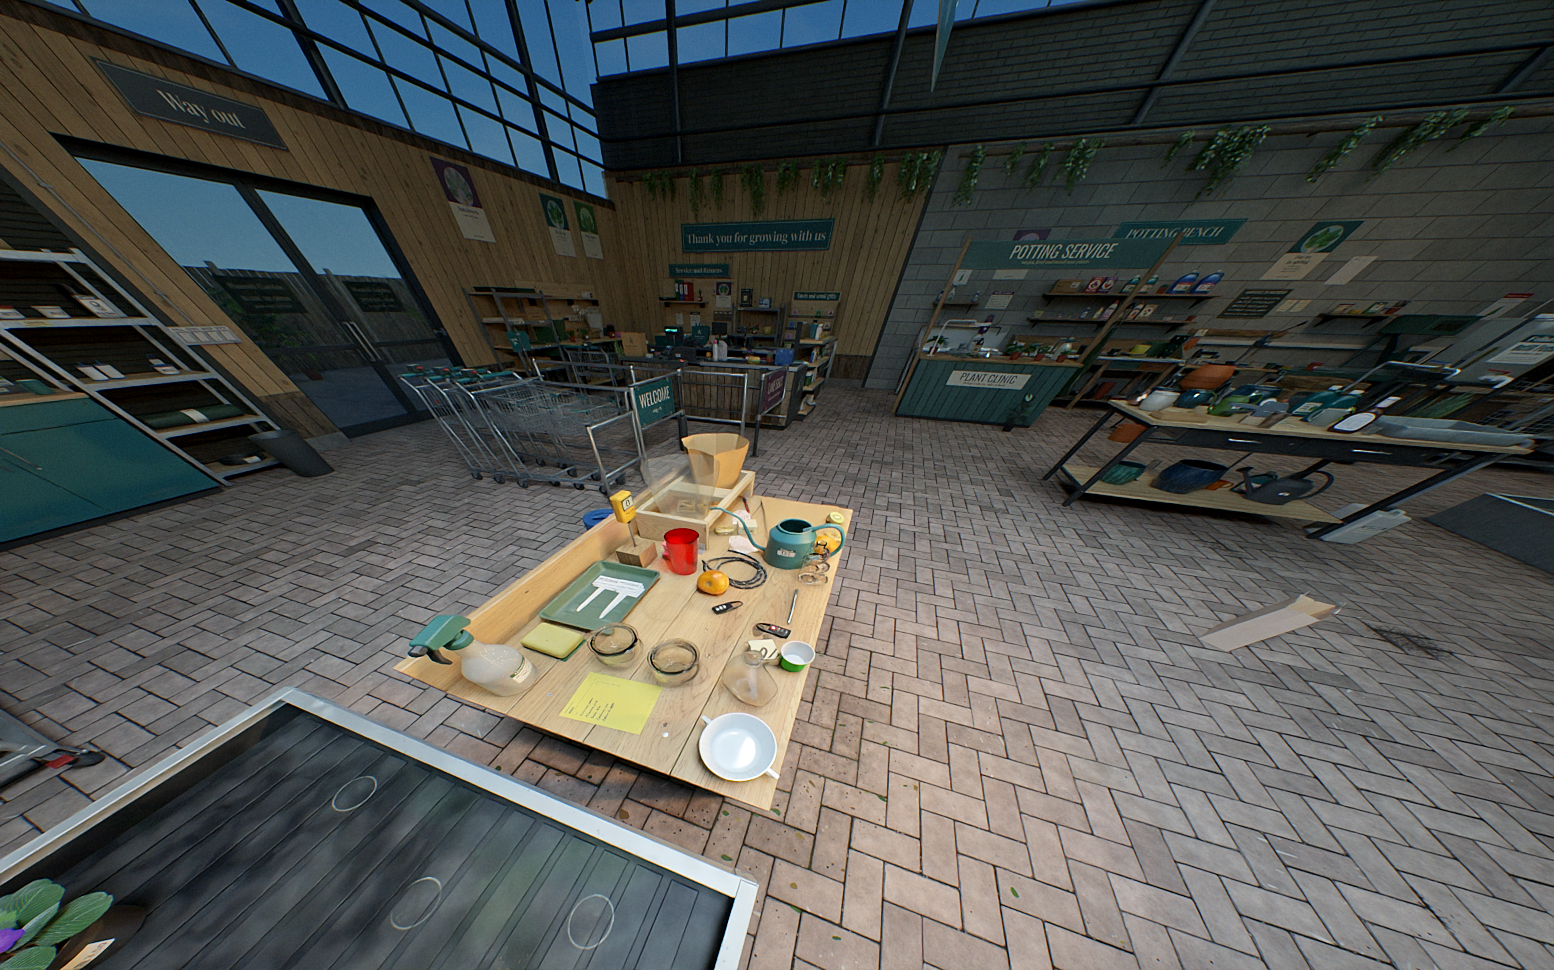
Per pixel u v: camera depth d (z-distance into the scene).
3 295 2.152
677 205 5.626
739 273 6.079
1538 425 3.485
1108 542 2.458
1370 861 1.047
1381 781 1.227
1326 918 0.947
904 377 6.564
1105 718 1.400
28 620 1.731
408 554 2.221
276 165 2.850
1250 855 1.054
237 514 2.590
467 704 1.411
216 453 3.077
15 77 1.994
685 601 0.801
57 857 0.505
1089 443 4.271
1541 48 3.110
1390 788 1.209
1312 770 1.252
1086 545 2.425
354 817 0.576
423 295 4.033
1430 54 3.186
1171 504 2.956
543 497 2.887
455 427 4.406
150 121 2.359
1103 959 0.881
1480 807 1.167
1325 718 1.414
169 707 1.379
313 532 2.409
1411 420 2.149
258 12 2.507
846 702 1.440
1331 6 3.235
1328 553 2.389
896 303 5.761
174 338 2.502
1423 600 2.008
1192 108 3.801
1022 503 2.928
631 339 4.161
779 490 3.062
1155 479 2.938
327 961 0.449
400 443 3.893
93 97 2.185
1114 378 5.675
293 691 0.681
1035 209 4.593
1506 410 3.698
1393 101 3.472
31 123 2.065
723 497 0.999
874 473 3.403
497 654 0.540
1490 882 1.012
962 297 5.465
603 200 5.629
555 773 1.208
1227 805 1.160
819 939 0.901
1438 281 4.124
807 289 5.969
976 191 4.623
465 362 4.635
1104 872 1.017
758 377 4.003
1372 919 0.947
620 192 5.712
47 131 2.113
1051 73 3.885
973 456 3.834
